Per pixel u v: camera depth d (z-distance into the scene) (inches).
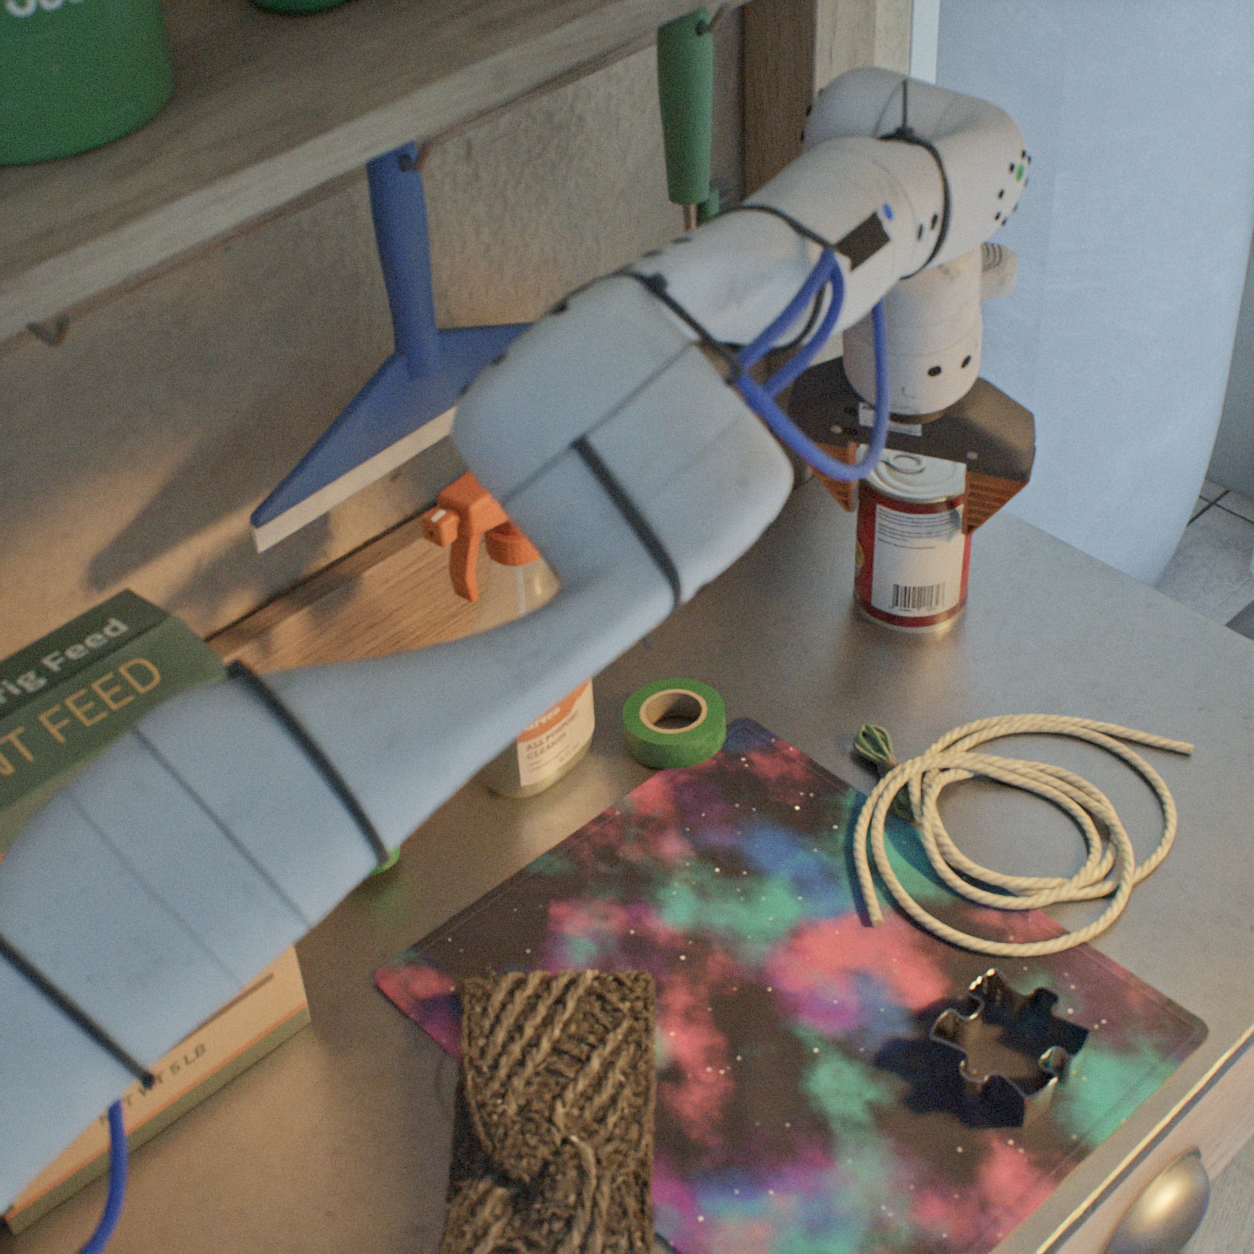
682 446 27.73
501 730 27.56
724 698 50.65
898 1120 40.93
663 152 50.62
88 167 29.76
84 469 42.10
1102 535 96.76
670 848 46.78
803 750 49.18
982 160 36.50
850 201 33.64
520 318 49.67
